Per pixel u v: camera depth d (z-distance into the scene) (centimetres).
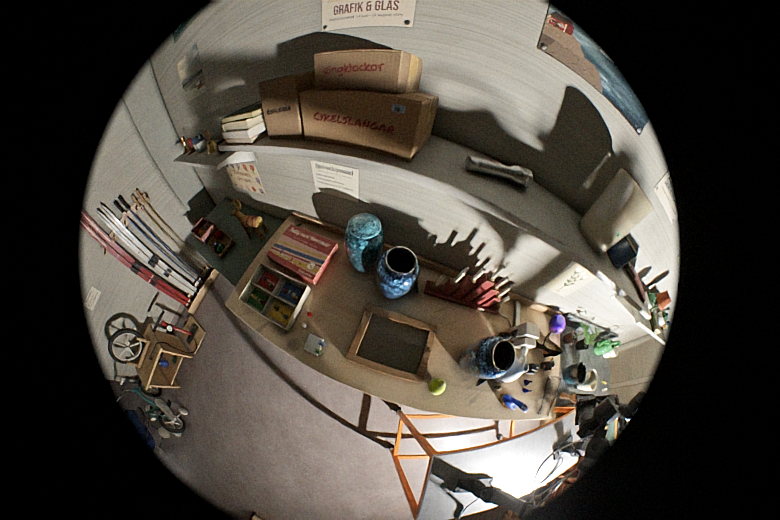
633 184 9.3
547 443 29.9
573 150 22.5
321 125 28.0
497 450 35.0
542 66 13.5
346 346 61.7
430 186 27.2
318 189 71.5
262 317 63.2
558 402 44.4
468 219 55.9
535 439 33.5
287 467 66.0
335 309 69.5
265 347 126.3
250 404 93.7
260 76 33.6
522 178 27.0
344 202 72.8
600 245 20.7
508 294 73.8
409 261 68.0
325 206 79.3
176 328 90.7
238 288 68.4
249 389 101.4
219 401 85.6
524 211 25.1
